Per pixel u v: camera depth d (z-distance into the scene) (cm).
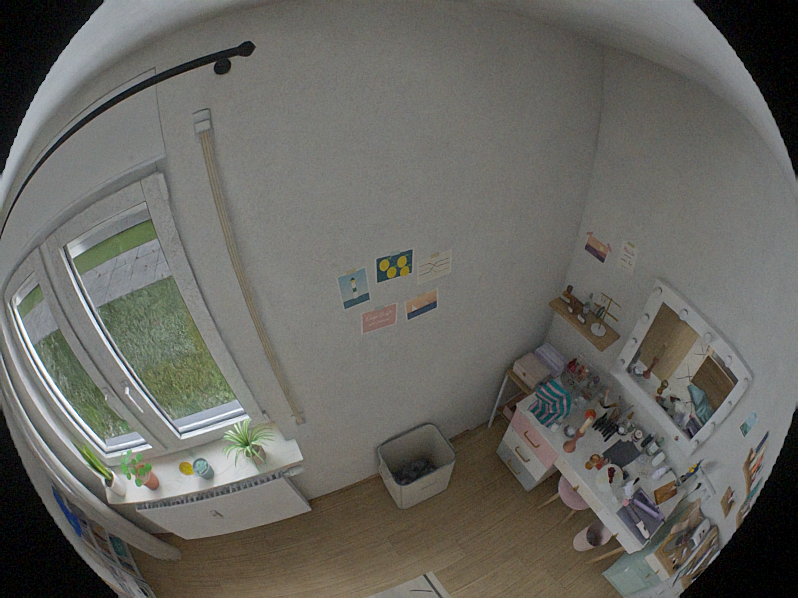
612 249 148.2
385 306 128.8
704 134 77.2
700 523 78.9
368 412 164.8
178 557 137.1
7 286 40.7
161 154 64.6
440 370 172.8
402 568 165.2
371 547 177.5
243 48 44.9
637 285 139.4
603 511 124.0
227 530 160.0
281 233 93.6
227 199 80.3
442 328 153.3
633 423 148.9
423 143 98.0
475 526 186.4
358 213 101.9
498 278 152.5
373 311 127.4
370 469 207.0
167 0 20.5
